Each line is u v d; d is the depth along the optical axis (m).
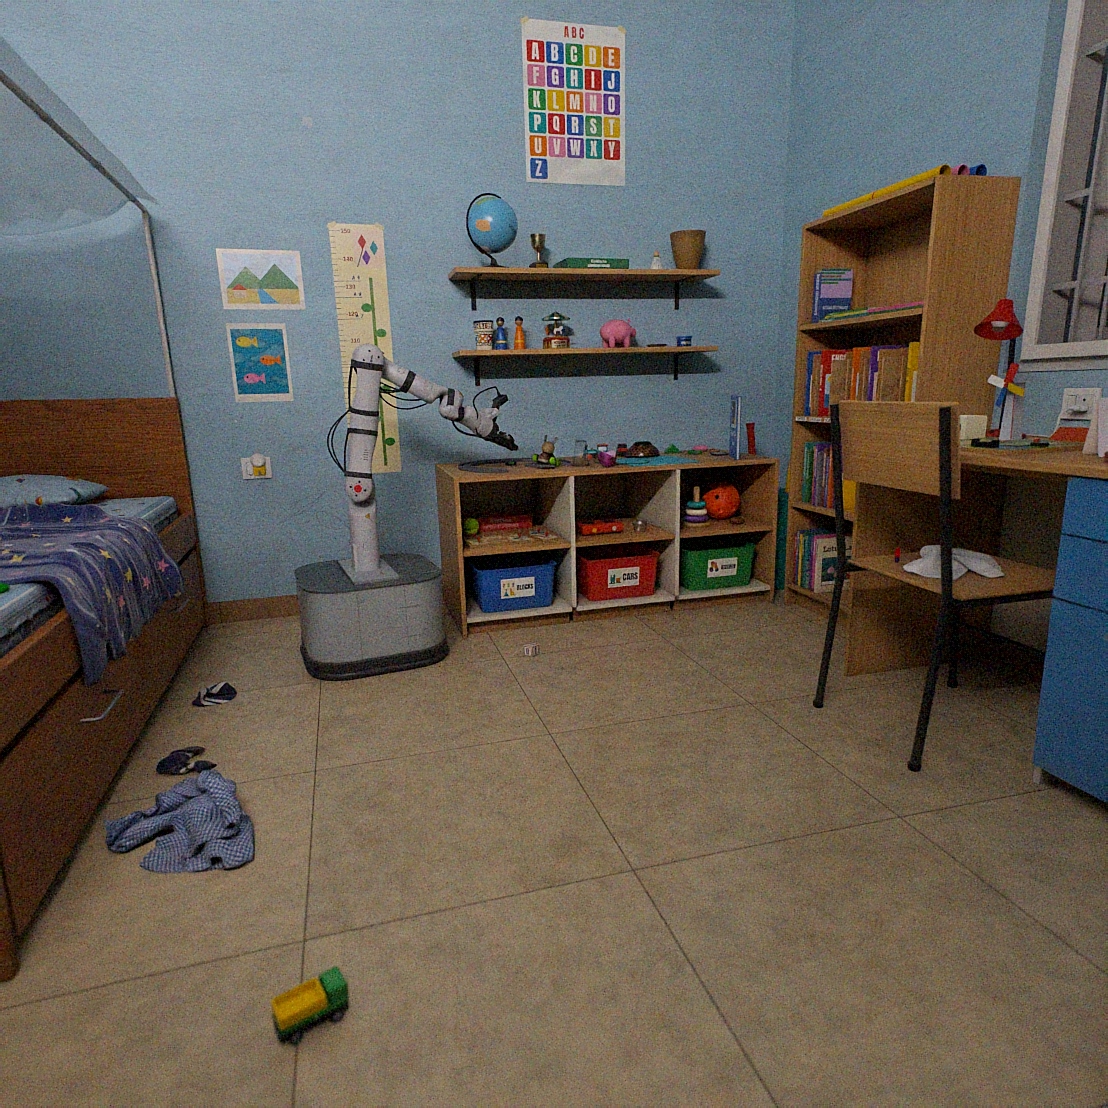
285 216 2.821
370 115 2.827
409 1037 1.093
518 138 2.981
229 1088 1.028
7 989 1.216
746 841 1.523
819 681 2.112
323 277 2.897
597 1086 1.011
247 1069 1.054
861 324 2.619
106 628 1.735
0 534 1.998
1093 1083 1.009
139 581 2.011
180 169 2.704
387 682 2.392
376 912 1.349
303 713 2.183
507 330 3.125
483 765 1.852
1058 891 1.366
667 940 1.262
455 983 1.186
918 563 1.896
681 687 2.287
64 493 2.435
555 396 3.238
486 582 2.788
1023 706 2.105
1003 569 1.916
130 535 2.087
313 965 1.233
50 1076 1.061
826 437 2.963
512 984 1.180
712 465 2.903
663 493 3.000
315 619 2.388
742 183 3.262
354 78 2.788
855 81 2.850
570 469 2.810
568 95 2.996
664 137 3.132
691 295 3.307
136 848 1.566
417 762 1.877
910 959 1.214
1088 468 1.503
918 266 2.607
